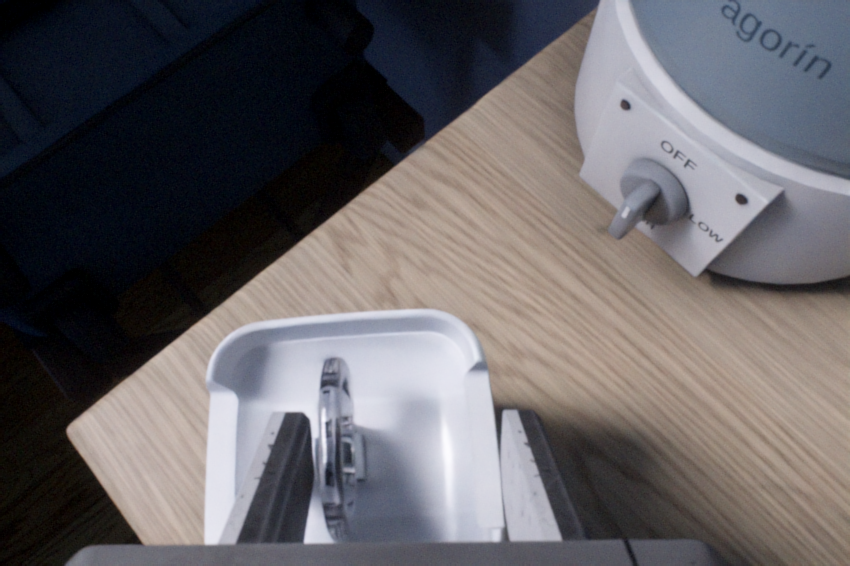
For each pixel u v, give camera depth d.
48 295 0.458
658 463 0.250
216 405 0.174
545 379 0.263
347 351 0.180
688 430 0.254
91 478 0.985
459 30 0.729
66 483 0.983
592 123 0.265
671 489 0.247
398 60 0.901
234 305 0.276
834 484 0.246
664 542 0.098
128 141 0.416
